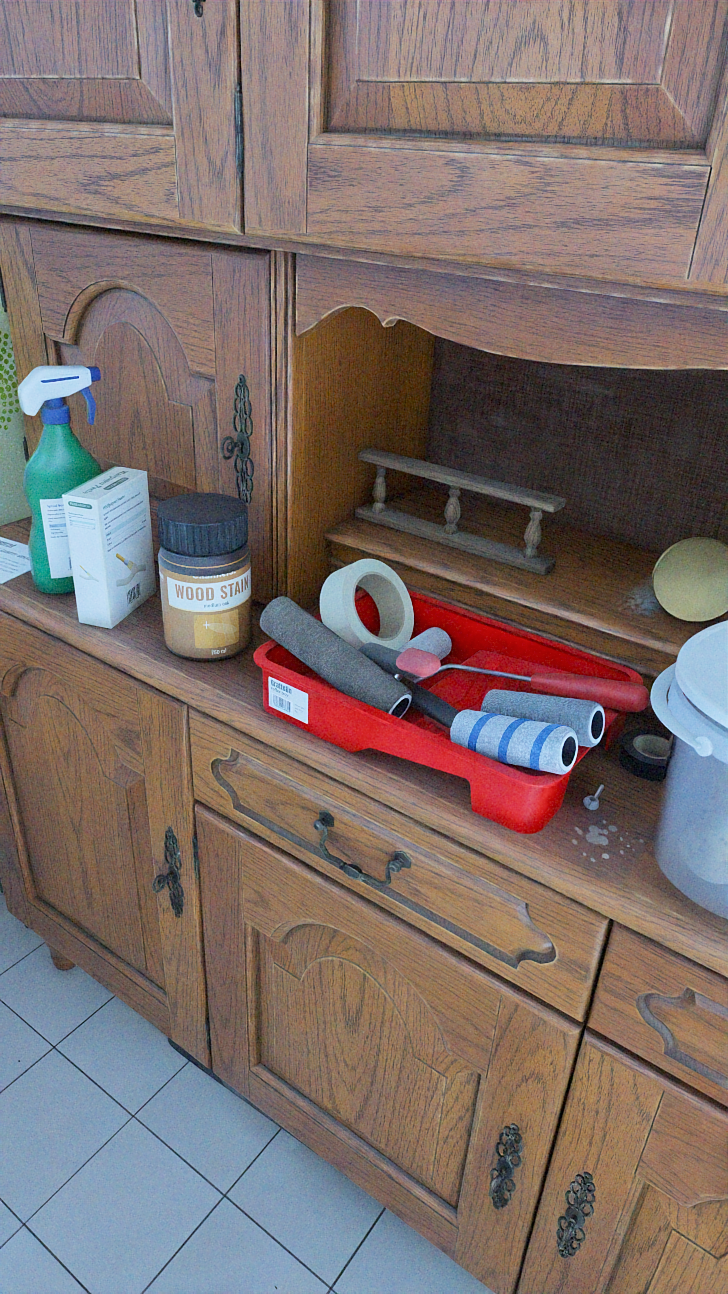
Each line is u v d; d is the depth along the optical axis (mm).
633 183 607
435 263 742
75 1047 1502
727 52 551
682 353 689
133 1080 1455
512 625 990
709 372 974
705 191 584
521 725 750
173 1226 1263
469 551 1052
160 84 824
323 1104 1156
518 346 767
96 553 999
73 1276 1202
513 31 618
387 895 896
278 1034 1145
